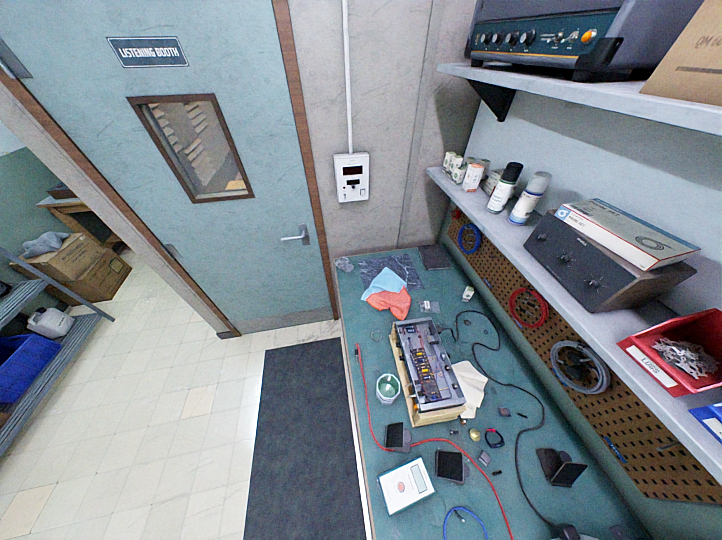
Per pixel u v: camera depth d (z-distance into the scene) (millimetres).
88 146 830
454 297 1148
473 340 984
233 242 1245
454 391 741
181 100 783
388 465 698
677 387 369
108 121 791
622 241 431
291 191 1097
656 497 558
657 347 432
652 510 586
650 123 493
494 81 556
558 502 639
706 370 402
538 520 616
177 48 699
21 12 602
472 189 878
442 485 666
